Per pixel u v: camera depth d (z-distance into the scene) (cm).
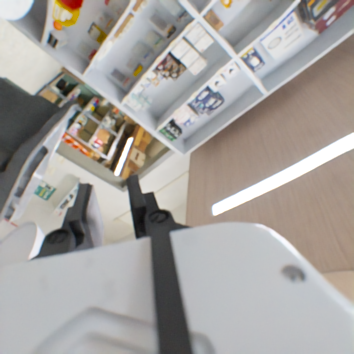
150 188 300.2
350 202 91.6
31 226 33.2
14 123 122.9
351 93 121.6
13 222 324.4
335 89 131.5
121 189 306.9
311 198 108.4
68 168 288.1
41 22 162.4
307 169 116.8
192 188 201.0
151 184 293.8
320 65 154.2
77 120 462.2
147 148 614.1
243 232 5.6
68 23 149.3
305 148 127.9
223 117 196.3
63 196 334.7
